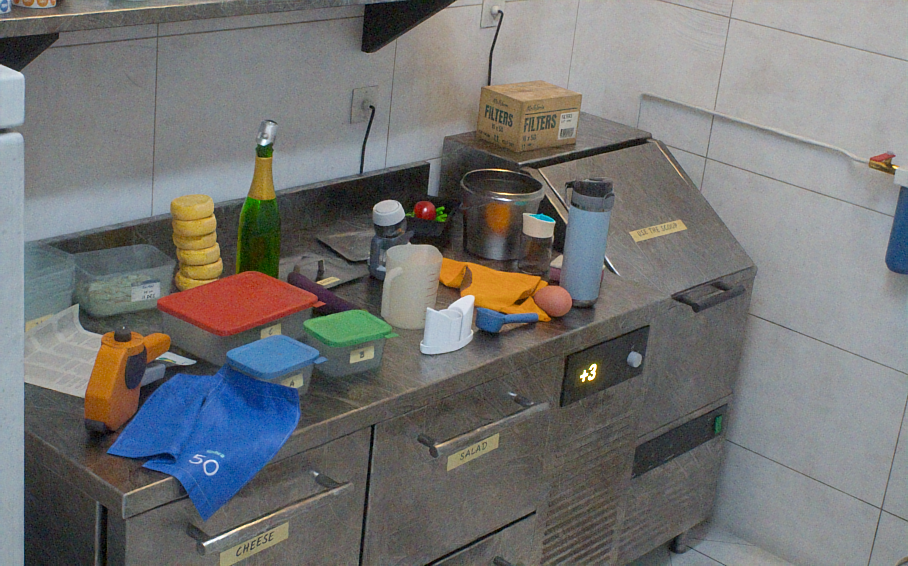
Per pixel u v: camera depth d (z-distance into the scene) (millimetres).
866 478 3605
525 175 3176
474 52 3459
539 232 3004
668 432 3456
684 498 3628
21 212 1869
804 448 3707
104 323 2590
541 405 2698
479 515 2764
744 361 3776
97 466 2121
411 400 2476
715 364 3532
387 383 2482
